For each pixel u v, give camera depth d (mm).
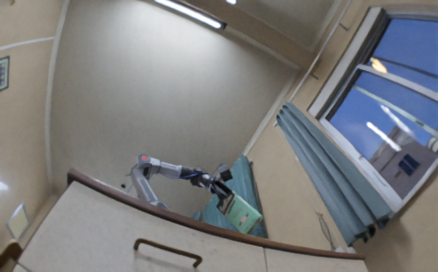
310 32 2376
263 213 2025
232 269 339
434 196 616
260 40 2065
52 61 2366
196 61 2559
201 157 3269
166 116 2919
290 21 2316
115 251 263
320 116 1951
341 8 2074
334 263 463
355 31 1690
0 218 1842
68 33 2229
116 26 2270
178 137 3088
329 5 2186
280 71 2637
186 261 313
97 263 230
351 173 1037
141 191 669
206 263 327
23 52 1675
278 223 1718
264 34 2033
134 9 2185
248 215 658
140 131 3025
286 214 1677
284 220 1662
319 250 481
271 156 2422
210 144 3156
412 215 694
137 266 262
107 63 2502
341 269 450
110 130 3004
